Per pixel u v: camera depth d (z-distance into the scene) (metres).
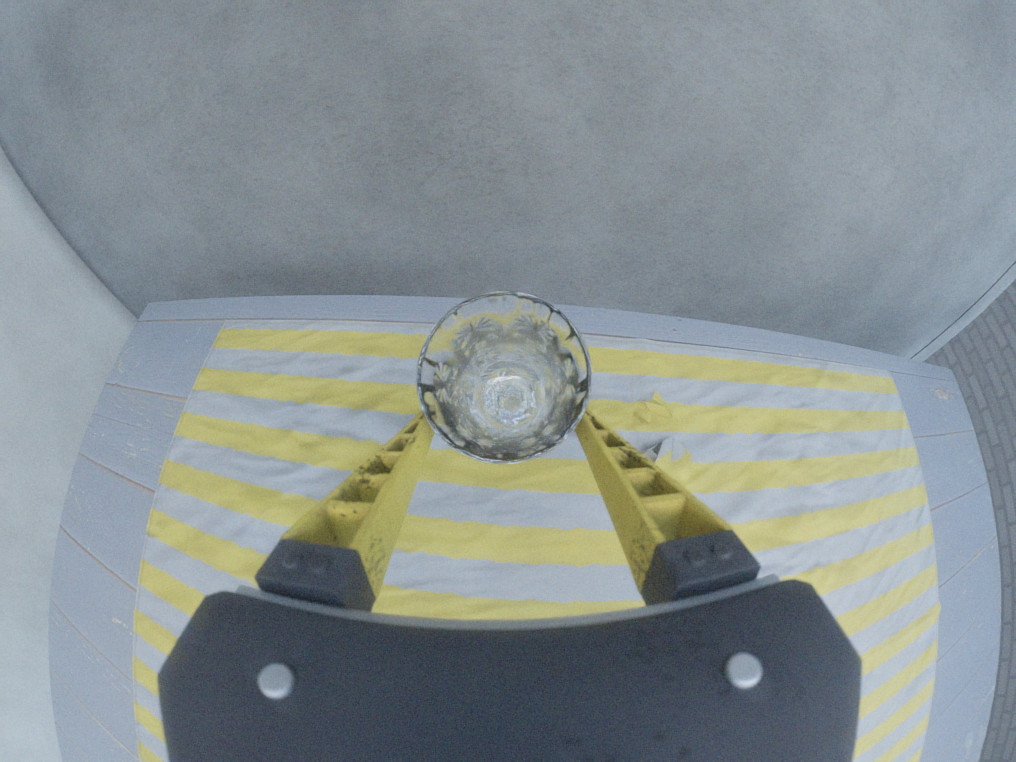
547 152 0.341
